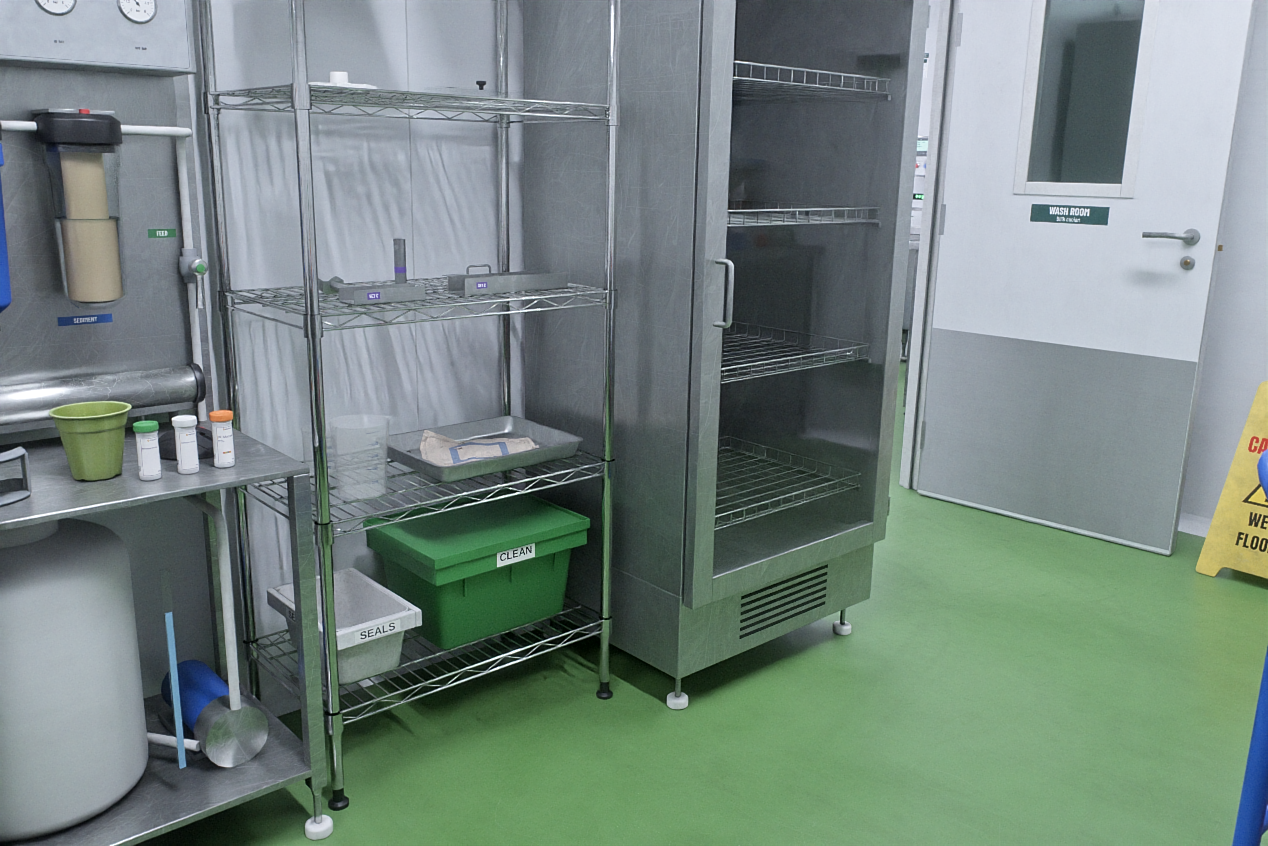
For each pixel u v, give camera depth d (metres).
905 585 3.172
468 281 2.096
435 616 2.228
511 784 2.116
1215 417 3.618
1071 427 3.601
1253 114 3.398
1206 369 3.617
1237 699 2.524
